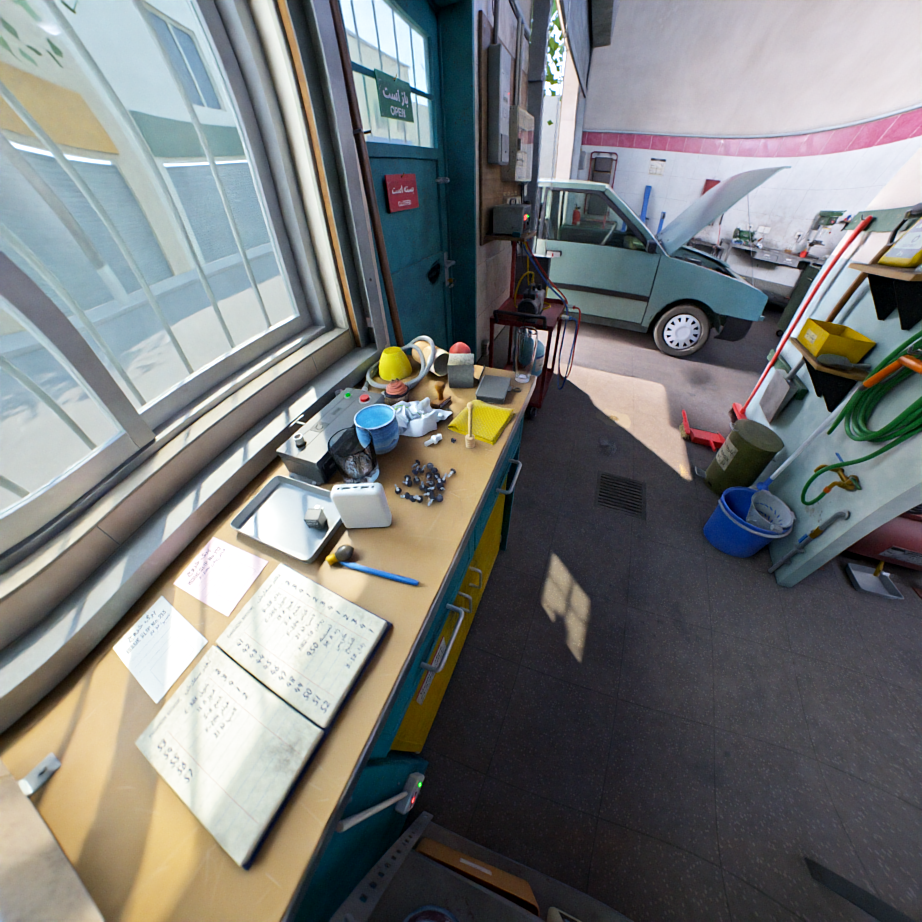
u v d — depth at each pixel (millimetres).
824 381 1171
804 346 1213
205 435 606
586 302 3030
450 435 738
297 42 473
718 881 744
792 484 1436
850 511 1041
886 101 3014
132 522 501
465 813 904
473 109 1165
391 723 481
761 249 3822
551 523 1705
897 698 1007
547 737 1053
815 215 3632
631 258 2609
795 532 1339
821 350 1112
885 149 3158
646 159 4041
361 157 688
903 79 2941
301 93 530
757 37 2998
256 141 571
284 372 756
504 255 2110
